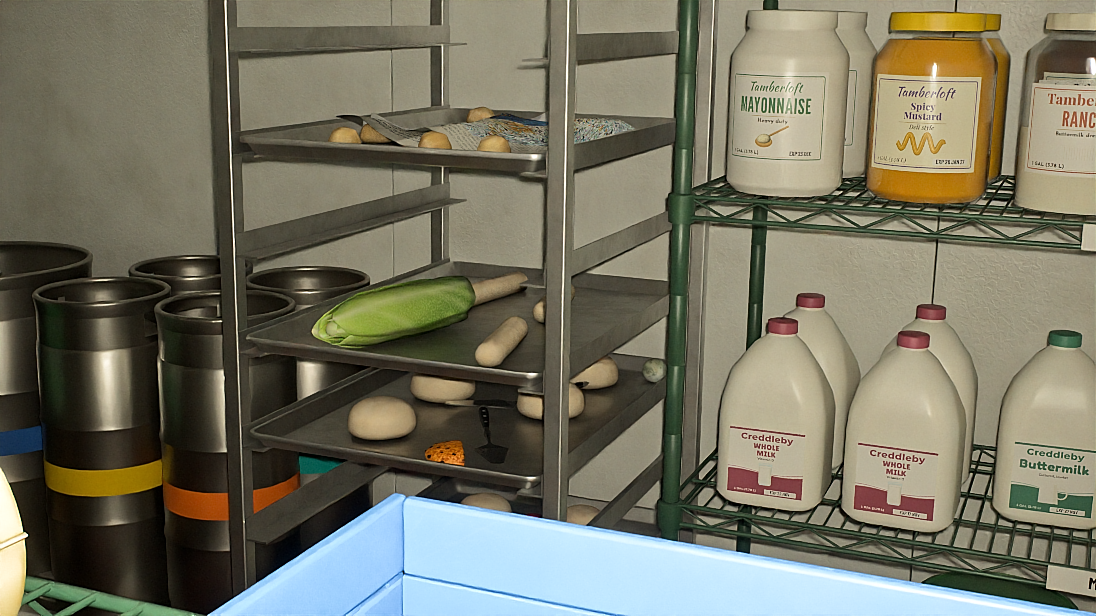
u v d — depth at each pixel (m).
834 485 2.296
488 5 2.375
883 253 2.187
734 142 1.805
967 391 1.929
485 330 2.029
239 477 1.923
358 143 1.863
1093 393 1.773
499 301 2.233
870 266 2.199
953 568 1.752
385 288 1.959
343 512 2.468
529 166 1.664
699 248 2.250
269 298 2.331
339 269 2.557
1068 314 2.093
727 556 0.412
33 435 2.519
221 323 2.129
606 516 1.986
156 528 2.362
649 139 2.000
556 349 1.685
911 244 2.167
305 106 2.563
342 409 2.095
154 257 2.776
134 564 2.344
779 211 2.241
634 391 2.219
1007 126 2.075
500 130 1.958
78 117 2.783
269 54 2.572
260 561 2.237
